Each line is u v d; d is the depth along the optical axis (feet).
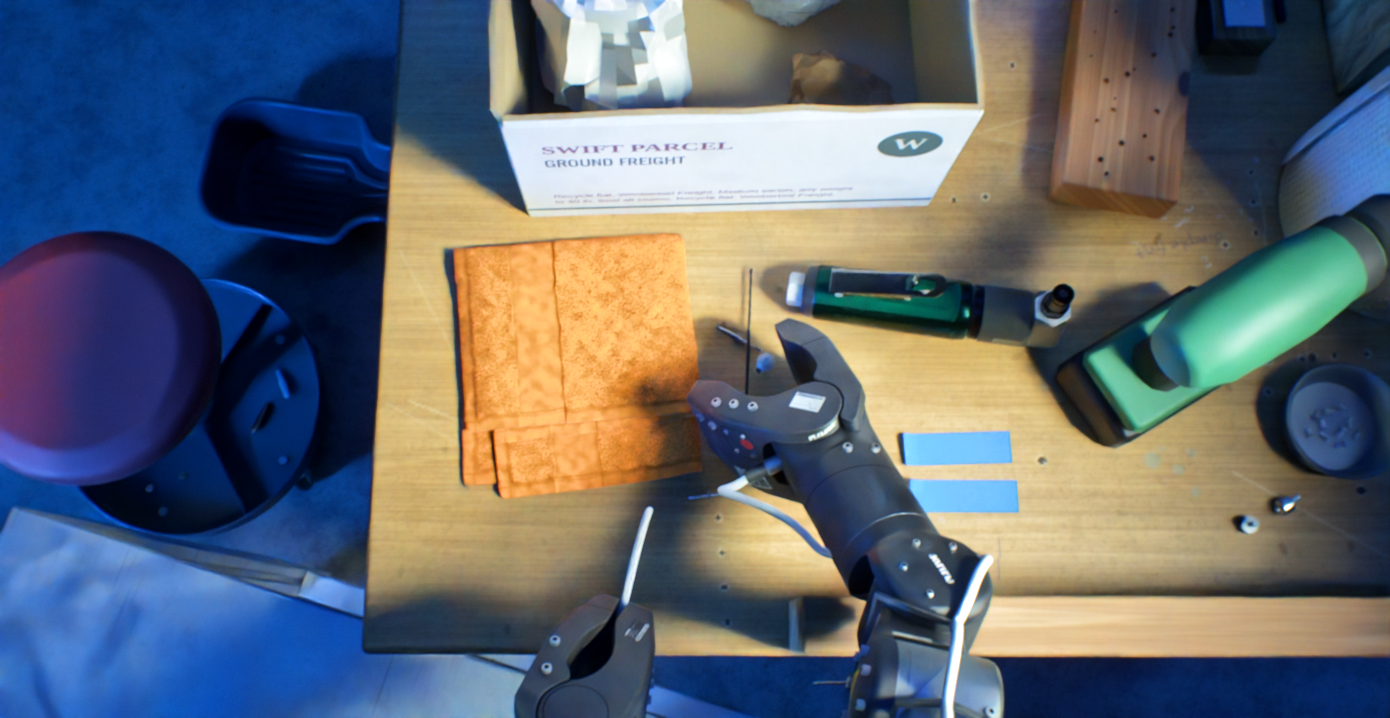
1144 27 3.044
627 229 3.047
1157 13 3.053
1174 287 3.025
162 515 5.589
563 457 2.895
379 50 6.398
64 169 6.237
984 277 3.026
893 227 3.054
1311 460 2.853
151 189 6.216
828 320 2.920
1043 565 2.871
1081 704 5.690
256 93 6.338
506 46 2.596
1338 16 3.135
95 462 4.481
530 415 2.894
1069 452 2.931
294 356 5.773
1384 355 2.990
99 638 3.097
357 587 5.337
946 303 2.835
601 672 2.277
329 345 6.043
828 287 2.871
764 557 2.869
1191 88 3.144
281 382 5.710
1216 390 2.968
